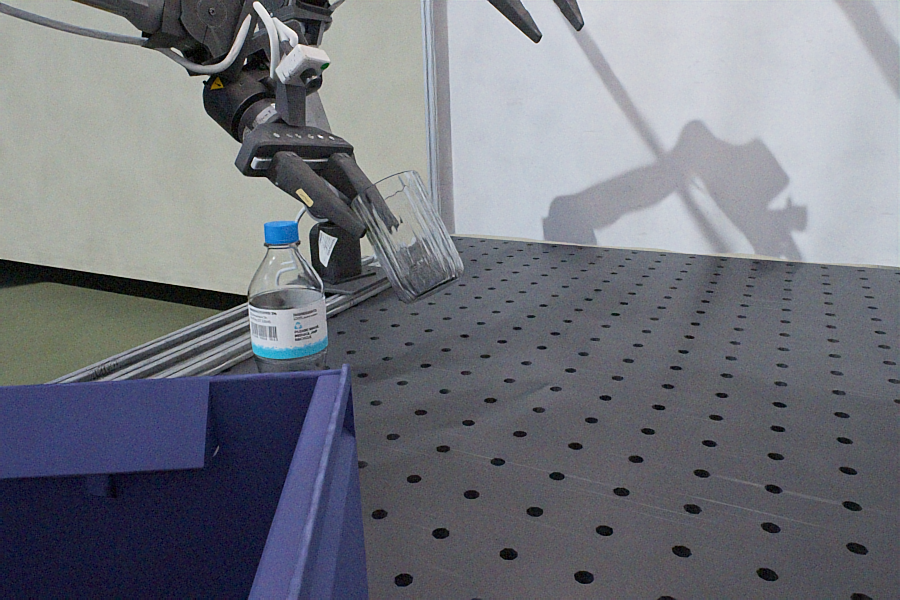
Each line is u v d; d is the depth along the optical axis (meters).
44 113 4.170
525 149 1.324
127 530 0.275
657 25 1.141
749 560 0.427
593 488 0.509
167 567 0.281
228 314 0.886
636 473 0.527
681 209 1.198
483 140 1.357
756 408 0.625
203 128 3.566
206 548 0.279
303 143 0.600
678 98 1.158
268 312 0.503
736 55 1.096
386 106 2.999
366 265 1.092
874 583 0.404
